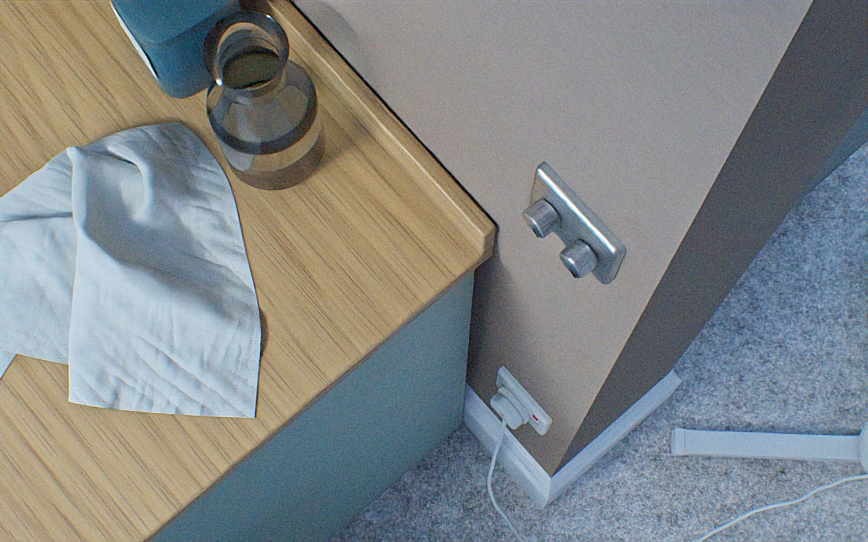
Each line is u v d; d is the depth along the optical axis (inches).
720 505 84.45
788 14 23.94
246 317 50.78
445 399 73.20
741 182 35.08
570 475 79.46
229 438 49.89
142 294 49.81
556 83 35.37
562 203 40.49
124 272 49.56
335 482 69.14
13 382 50.40
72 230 50.99
